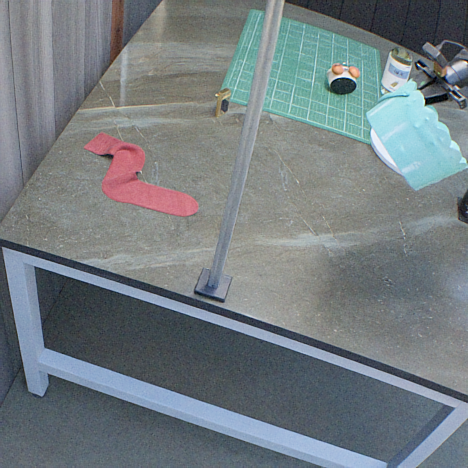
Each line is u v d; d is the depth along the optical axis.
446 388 1.162
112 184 1.366
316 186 1.407
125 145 1.408
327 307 1.237
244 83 1.593
